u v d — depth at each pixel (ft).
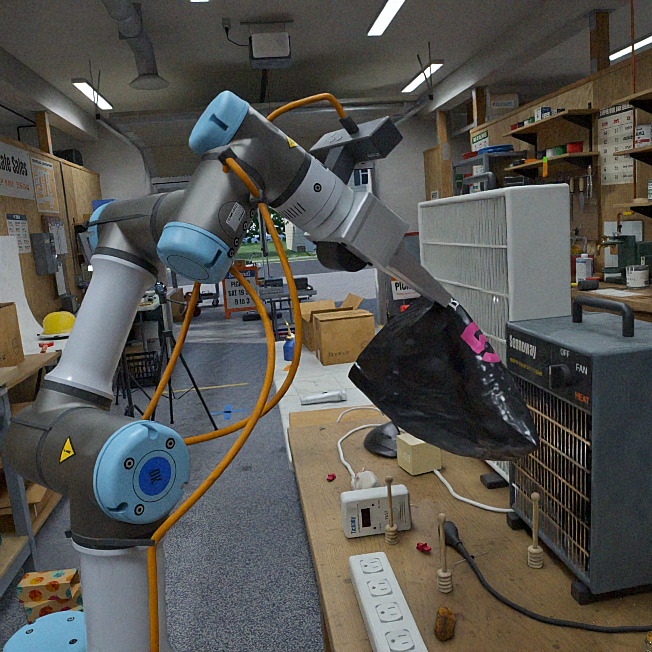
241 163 1.656
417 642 2.131
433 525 3.182
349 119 1.845
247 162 1.664
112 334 1.749
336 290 41.834
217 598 7.353
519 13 15.031
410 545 3.003
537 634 2.275
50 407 1.639
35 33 13.638
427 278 2.125
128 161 24.103
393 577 2.549
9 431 1.658
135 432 1.399
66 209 19.073
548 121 13.799
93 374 1.705
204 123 1.672
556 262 3.197
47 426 1.552
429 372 2.275
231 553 8.393
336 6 13.684
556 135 14.704
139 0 12.346
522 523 3.059
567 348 2.402
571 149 13.038
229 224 1.608
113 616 1.448
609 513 2.314
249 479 10.907
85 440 1.442
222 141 1.665
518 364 2.874
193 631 6.749
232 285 32.252
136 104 21.868
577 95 13.585
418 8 14.206
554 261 3.194
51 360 10.119
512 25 15.985
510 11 14.838
